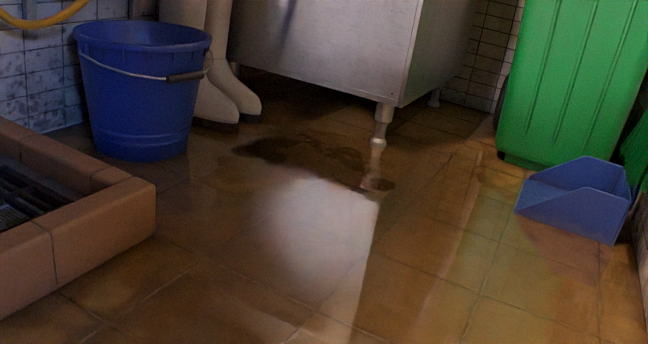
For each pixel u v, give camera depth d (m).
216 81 1.383
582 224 1.048
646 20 1.107
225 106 1.283
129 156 1.061
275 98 1.643
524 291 0.836
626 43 1.146
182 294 0.709
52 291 0.661
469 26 1.732
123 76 0.964
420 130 1.560
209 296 0.715
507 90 1.346
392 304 0.759
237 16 1.407
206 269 0.772
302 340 0.662
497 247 0.963
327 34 1.300
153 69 0.971
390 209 1.046
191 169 1.081
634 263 0.975
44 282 0.641
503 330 0.734
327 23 1.290
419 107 1.804
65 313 0.632
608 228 1.024
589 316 0.790
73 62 1.149
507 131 1.367
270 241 0.871
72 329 0.609
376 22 1.230
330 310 0.727
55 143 0.875
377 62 1.261
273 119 1.452
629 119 1.642
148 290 0.704
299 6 1.311
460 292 0.811
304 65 1.358
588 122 1.254
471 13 1.698
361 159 1.272
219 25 1.342
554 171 1.275
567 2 1.178
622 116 1.214
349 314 0.725
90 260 0.709
